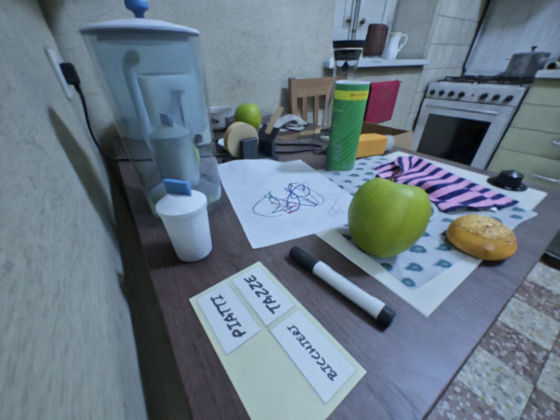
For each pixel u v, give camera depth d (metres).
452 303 0.240
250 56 0.955
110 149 0.831
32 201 0.151
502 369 0.846
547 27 1.561
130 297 0.338
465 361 0.195
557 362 0.862
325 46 1.130
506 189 0.440
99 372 0.152
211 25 0.832
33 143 0.192
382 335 0.214
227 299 0.247
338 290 0.247
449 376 0.185
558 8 1.504
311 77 1.166
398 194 0.246
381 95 1.427
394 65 1.409
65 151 0.288
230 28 0.870
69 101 0.482
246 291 0.255
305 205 0.404
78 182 0.293
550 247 1.264
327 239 0.329
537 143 1.421
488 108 1.510
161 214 0.251
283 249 0.313
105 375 0.159
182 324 0.225
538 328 0.971
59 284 0.144
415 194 0.246
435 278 0.268
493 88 1.465
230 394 0.177
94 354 0.155
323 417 0.165
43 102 0.273
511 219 0.361
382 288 0.257
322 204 0.406
